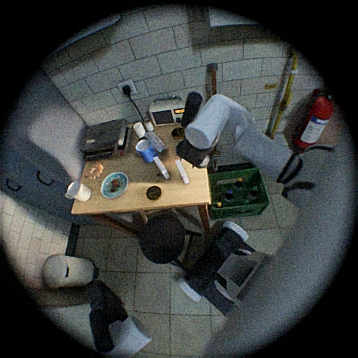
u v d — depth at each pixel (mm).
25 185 835
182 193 714
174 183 747
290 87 736
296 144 1020
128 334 264
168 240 933
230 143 1209
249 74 750
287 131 1083
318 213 57
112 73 745
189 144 421
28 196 973
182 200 698
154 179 783
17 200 1024
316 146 299
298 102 869
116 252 1424
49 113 733
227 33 590
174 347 996
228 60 696
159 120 889
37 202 1065
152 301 1178
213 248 1092
